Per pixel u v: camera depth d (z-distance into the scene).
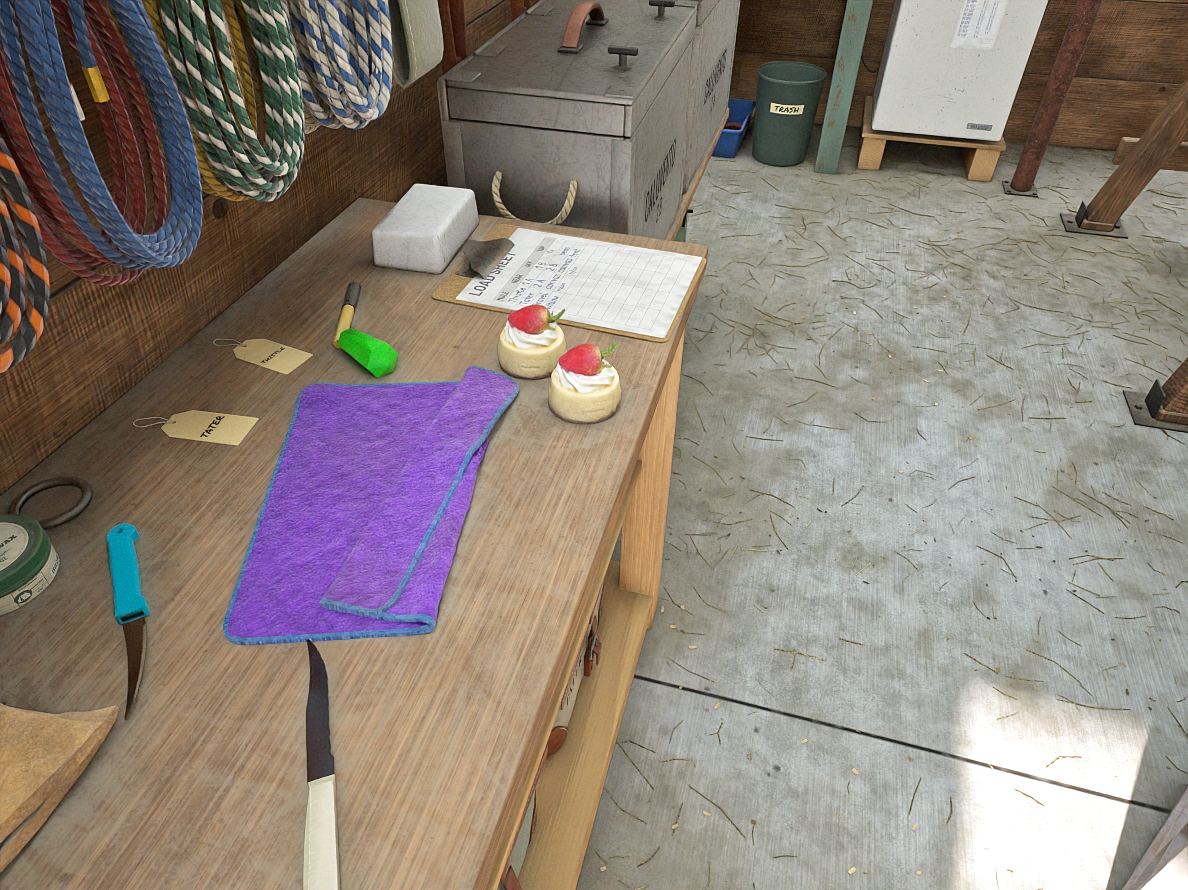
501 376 0.919
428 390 0.912
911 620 1.674
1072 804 1.392
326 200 1.224
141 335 0.922
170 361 0.955
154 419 0.874
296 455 0.827
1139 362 2.386
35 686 0.630
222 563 0.723
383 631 0.665
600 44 1.346
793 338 2.465
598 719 1.379
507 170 1.263
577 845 1.223
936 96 3.189
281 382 0.927
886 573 1.768
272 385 0.923
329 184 1.225
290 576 0.707
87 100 0.806
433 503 0.763
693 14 1.545
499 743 0.596
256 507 0.776
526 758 0.606
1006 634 1.652
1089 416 2.192
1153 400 2.187
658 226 1.571
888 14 3.519
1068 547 1.833
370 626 0.668
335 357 0.966
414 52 0.999
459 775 0.578
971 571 1.776
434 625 0.664
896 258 2.857
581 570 0.721
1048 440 2.114
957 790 1.405
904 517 1.897
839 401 2.230
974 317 2.566
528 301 1.061
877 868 1.307
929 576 1.763
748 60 3.773
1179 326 2.535
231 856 0.536
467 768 0.582
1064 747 1.469
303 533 0.746
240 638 0.659
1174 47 3.339
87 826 0.551
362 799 0.564
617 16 1.482
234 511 0.772
